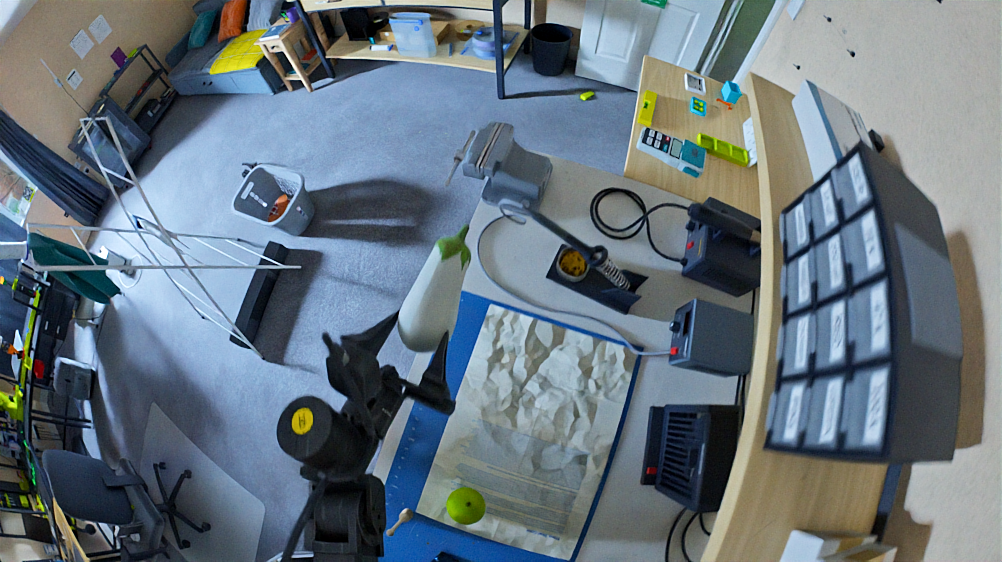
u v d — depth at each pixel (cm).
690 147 80.2
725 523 20.6
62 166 125.1
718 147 84.5
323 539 23.5
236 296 161.5
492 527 51.1
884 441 13.3
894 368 11.5
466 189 179.7
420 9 208.5
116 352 147.2
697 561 46.5
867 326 16.5
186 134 216.6
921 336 11.6
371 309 158.3
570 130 193.3
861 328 16.4
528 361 61.3
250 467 129.9
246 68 183.5
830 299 19.8
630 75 195.6
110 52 134.6
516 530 50.9
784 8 65.4
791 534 18.8
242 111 217.2
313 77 223.5
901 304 12.5
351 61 227.1
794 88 64.5
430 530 50.9
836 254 20.0
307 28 172.9
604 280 64.9
